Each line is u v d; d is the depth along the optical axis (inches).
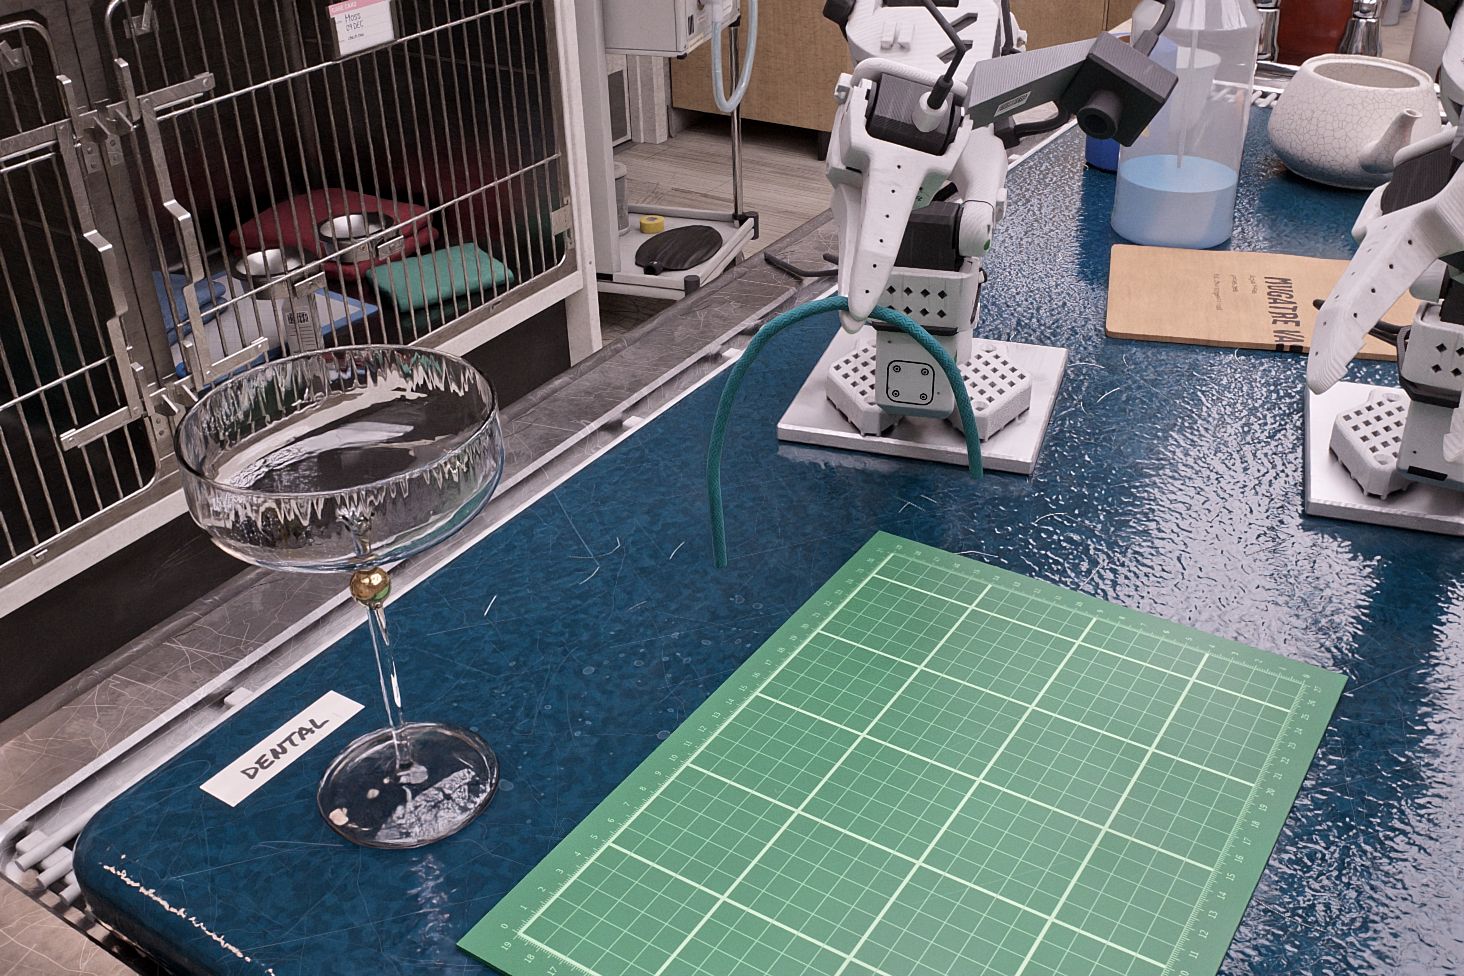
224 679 25.97
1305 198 42.29
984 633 24.30
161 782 21.80
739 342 38.45
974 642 24.10
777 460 29.75
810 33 155.72
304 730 22.76
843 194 22.89
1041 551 26.55
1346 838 20.03
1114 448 29.76
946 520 27.57
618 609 25.39
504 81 106.32
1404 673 23.13
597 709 23.04
